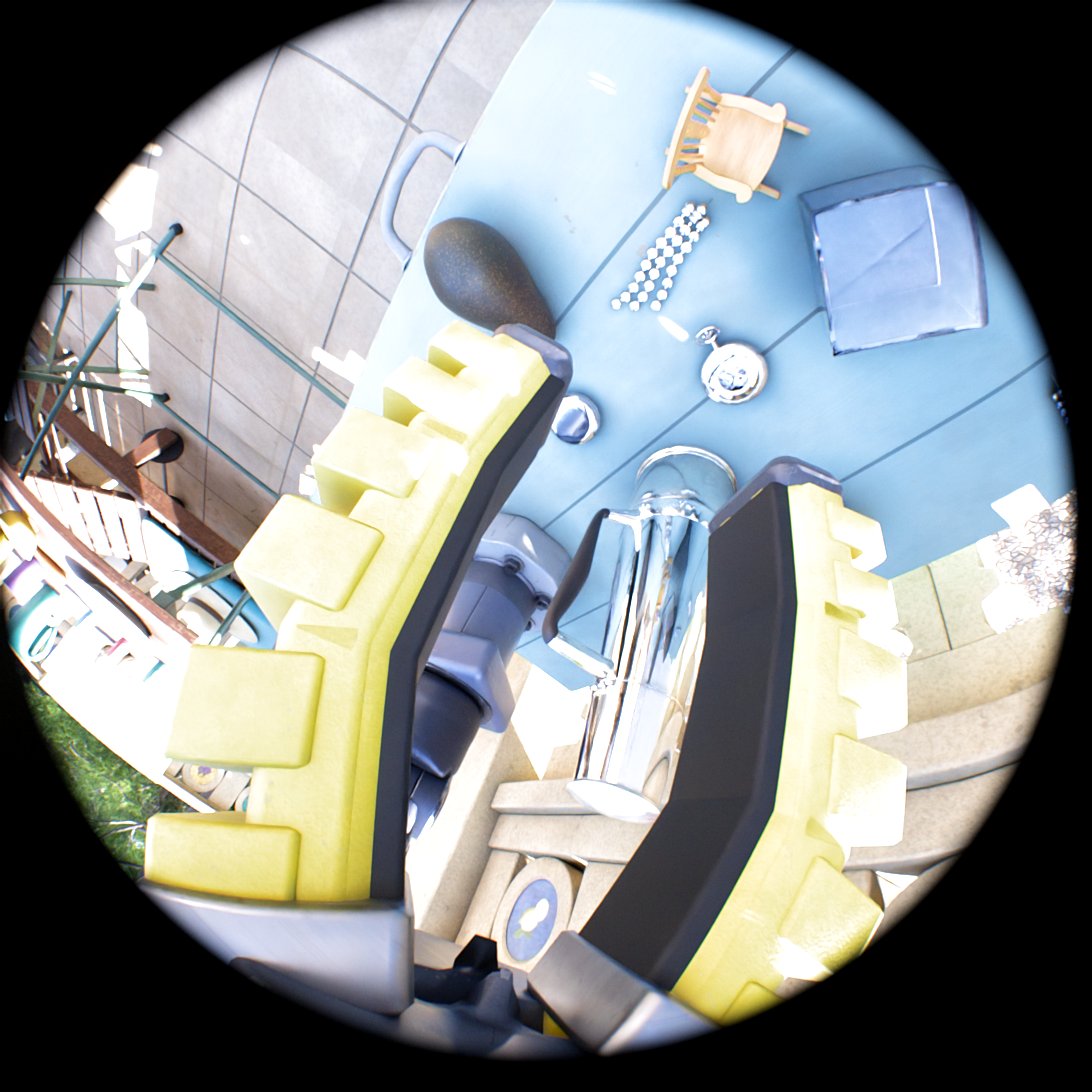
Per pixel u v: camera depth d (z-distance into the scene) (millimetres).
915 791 307
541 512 505
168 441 1606
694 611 288
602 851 527
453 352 64
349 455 51
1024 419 274
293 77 733
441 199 328
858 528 67
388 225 361
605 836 541
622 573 320
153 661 963
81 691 780
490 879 674
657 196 281
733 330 319
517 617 491
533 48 245
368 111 749
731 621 69
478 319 320
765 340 315
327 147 815
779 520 66
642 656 263
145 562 1970
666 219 288
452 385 60
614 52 234
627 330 346
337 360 1166
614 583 325
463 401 60
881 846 300
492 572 500
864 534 67
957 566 417
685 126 181
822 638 56
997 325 248
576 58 243
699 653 283
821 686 52
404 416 61
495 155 296
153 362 1453
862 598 60
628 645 271
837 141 225
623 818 228
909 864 283
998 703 276
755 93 225
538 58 249
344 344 1125
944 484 328
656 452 402
